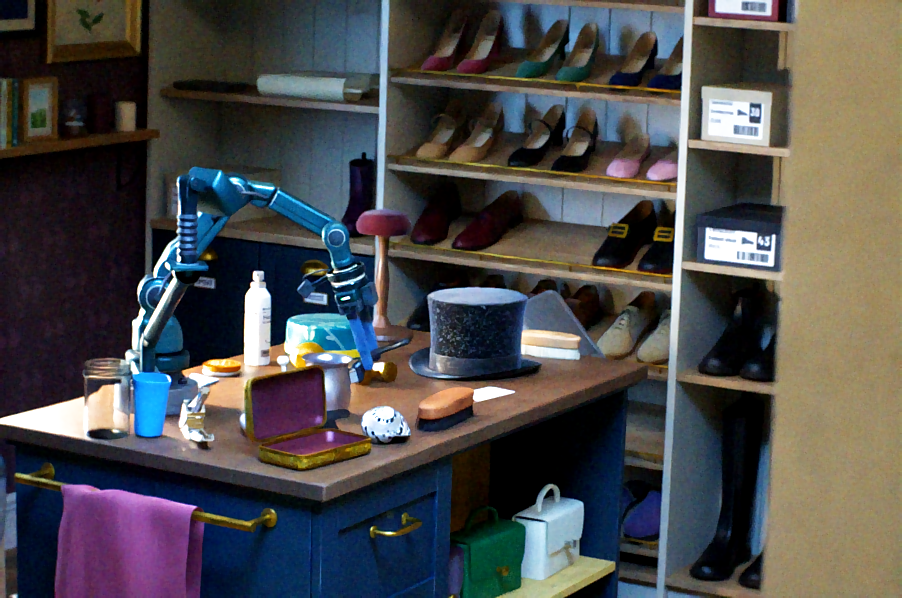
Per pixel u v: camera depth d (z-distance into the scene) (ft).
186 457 12.192
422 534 12.854
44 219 20.586
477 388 14.177
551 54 20.046
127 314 21.847
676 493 19.445
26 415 13.006
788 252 3.861
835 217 3.790
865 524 3.816
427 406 12.953
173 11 21.609
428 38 20.714
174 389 13.132
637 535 19.620
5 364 20.334
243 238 21.144
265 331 14.587
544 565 14.809
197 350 21.634
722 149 18.652
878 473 3.788
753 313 19.490
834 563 3.866
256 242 21.171
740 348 19.291
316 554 11.892
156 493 12.374
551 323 18.282
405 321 20.845
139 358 13.129
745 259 18.711
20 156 20.185
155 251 21.729
